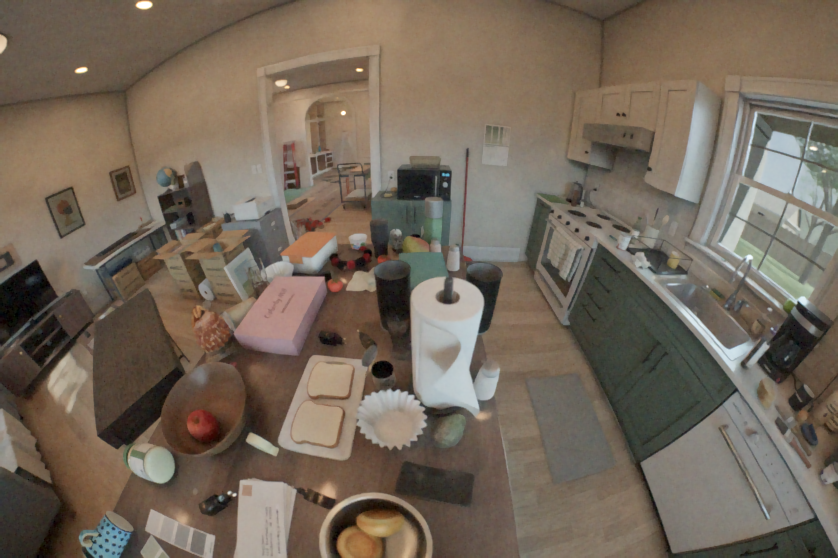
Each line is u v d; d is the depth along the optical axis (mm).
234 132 2038
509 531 261
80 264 1175
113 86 990
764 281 540
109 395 370
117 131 1420
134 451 183
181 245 1935
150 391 485
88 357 909
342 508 243
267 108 1948
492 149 2266
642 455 787
